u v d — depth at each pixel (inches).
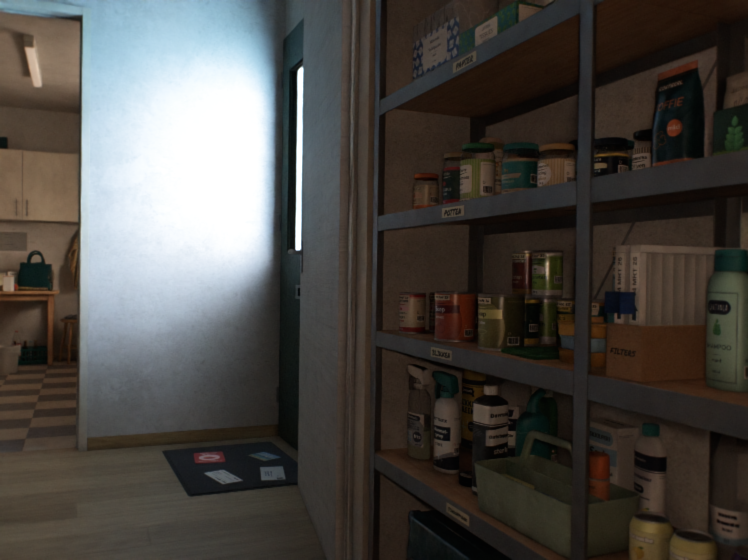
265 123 161.86
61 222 293.23
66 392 218.57
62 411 189.07
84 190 146.96
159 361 153.61
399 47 81.76
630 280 43.39
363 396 80.52
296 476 130.71
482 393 77.90
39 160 282.99
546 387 49.38
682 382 42.31
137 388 151.94
